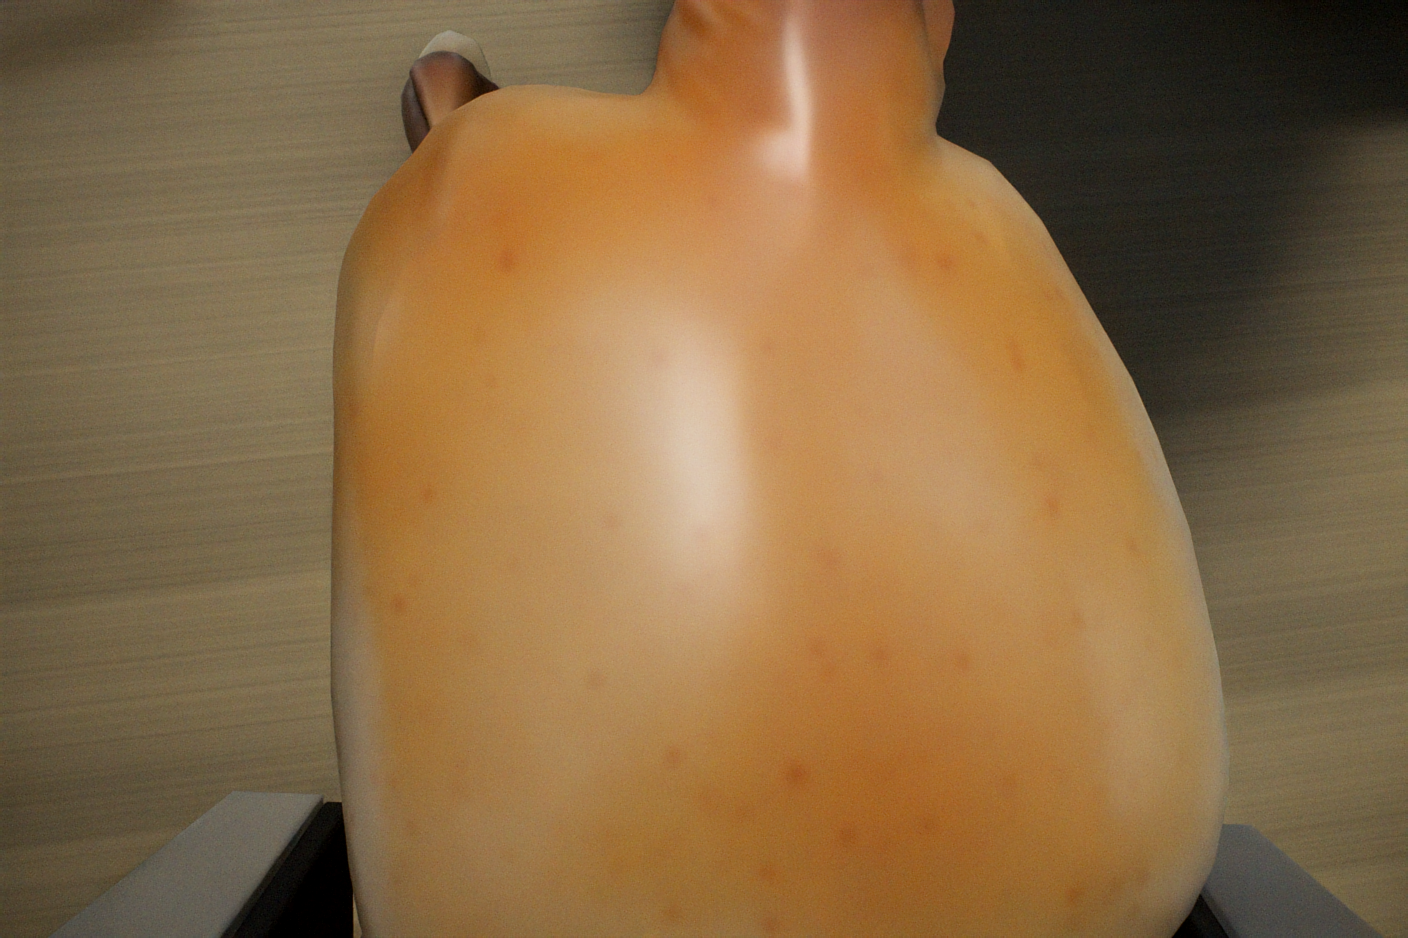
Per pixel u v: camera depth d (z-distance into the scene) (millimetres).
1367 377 229
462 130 105
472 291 97
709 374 93
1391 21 223
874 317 96
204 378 206
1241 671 233
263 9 201
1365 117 224
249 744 214
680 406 93
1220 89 220
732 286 95
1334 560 232
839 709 90
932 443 95
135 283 204
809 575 91
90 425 205
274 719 214
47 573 207
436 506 95
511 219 98
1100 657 96
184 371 206
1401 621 235
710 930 90
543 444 93
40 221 201
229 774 214
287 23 202
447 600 93
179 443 207
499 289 96
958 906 92
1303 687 234
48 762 210
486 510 93
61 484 206
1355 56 223
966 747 92
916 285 97
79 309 203
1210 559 229
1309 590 232
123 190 202
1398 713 237
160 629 210
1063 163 219
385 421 98
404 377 98
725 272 95
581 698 90
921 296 97
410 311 99
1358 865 240
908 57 100
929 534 93
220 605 211
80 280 203
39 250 201
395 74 205
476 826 92
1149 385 225
